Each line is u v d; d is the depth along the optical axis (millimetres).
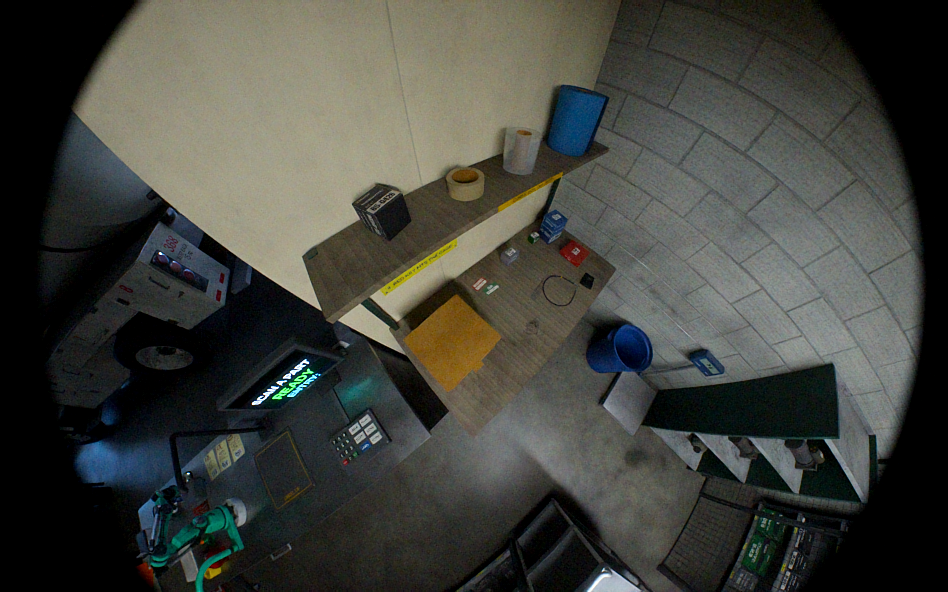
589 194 1158
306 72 203
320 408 723
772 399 570
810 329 423
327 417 707
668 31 369
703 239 758
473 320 788
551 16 356
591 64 598
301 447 626
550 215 1177
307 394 746
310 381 636
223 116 158
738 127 406
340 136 321
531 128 694
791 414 427
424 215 488
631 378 1597
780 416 476
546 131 767
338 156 346
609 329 1755
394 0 191
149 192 648
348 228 465
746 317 711
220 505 358
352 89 272
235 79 139
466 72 383
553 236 1244
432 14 241
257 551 338
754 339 704
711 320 905
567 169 648
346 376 806
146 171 107
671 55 424
